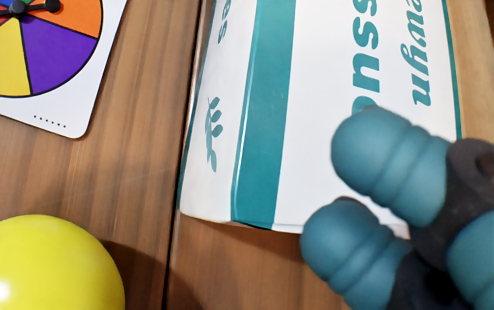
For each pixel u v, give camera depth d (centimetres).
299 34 14.7
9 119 15.6
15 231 10.2
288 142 12.5
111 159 16.6
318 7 15.7
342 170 5.2
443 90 16.6
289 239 17.7
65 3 18.8
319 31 15.2
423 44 17.3
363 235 5.1
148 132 17.8
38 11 18.1
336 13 16.0
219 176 12.6
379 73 15.4
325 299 16.7
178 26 21.0
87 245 11.0
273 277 16.5
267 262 16.8
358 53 15.4
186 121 19.0
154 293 14.4
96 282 9.9
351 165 5.1
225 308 15.0
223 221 11.3
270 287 16.2
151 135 17.8
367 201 12.5
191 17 21.5
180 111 18.9
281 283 16.5
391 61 16.0
